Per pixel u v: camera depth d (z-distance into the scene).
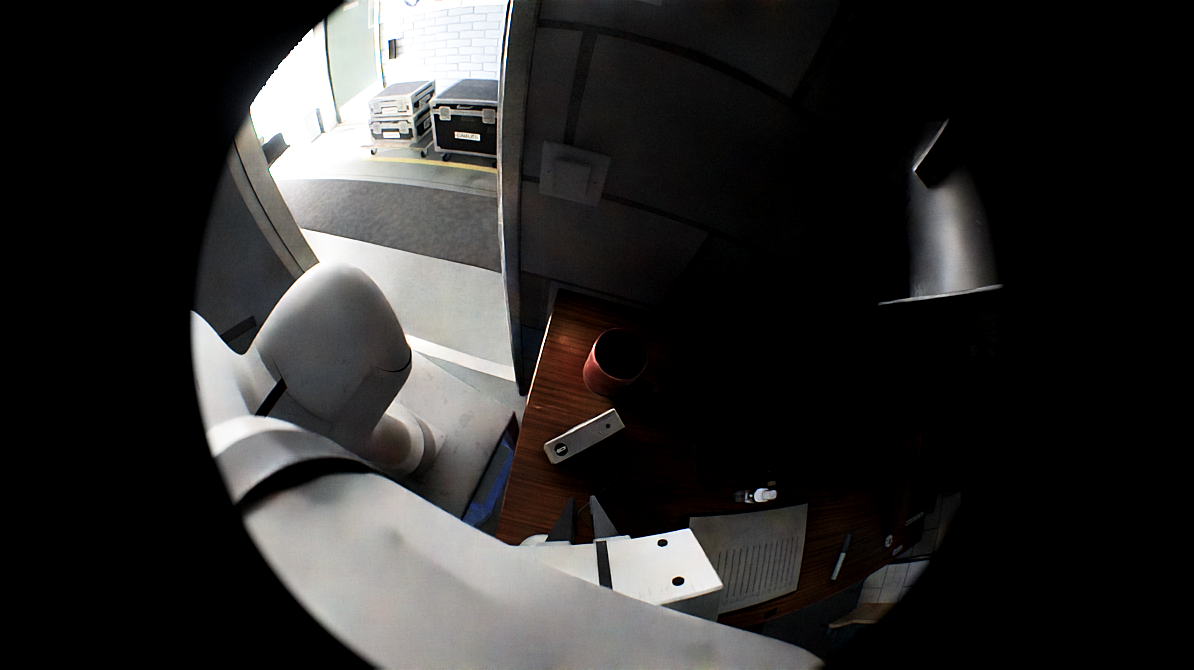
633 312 0.604
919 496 0.421
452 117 1.607
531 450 0.455
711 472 0.490
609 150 0.344
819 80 0.187
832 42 0.140
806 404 0.591
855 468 0.537
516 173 0.378
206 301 0.313
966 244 0.075
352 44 1.452
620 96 0.278
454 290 1.533
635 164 0.355
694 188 0.367
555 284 0.610
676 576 0.114
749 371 0.598
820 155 0.267
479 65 1.661
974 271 0.070
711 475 0.487
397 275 1.498
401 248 1.572
